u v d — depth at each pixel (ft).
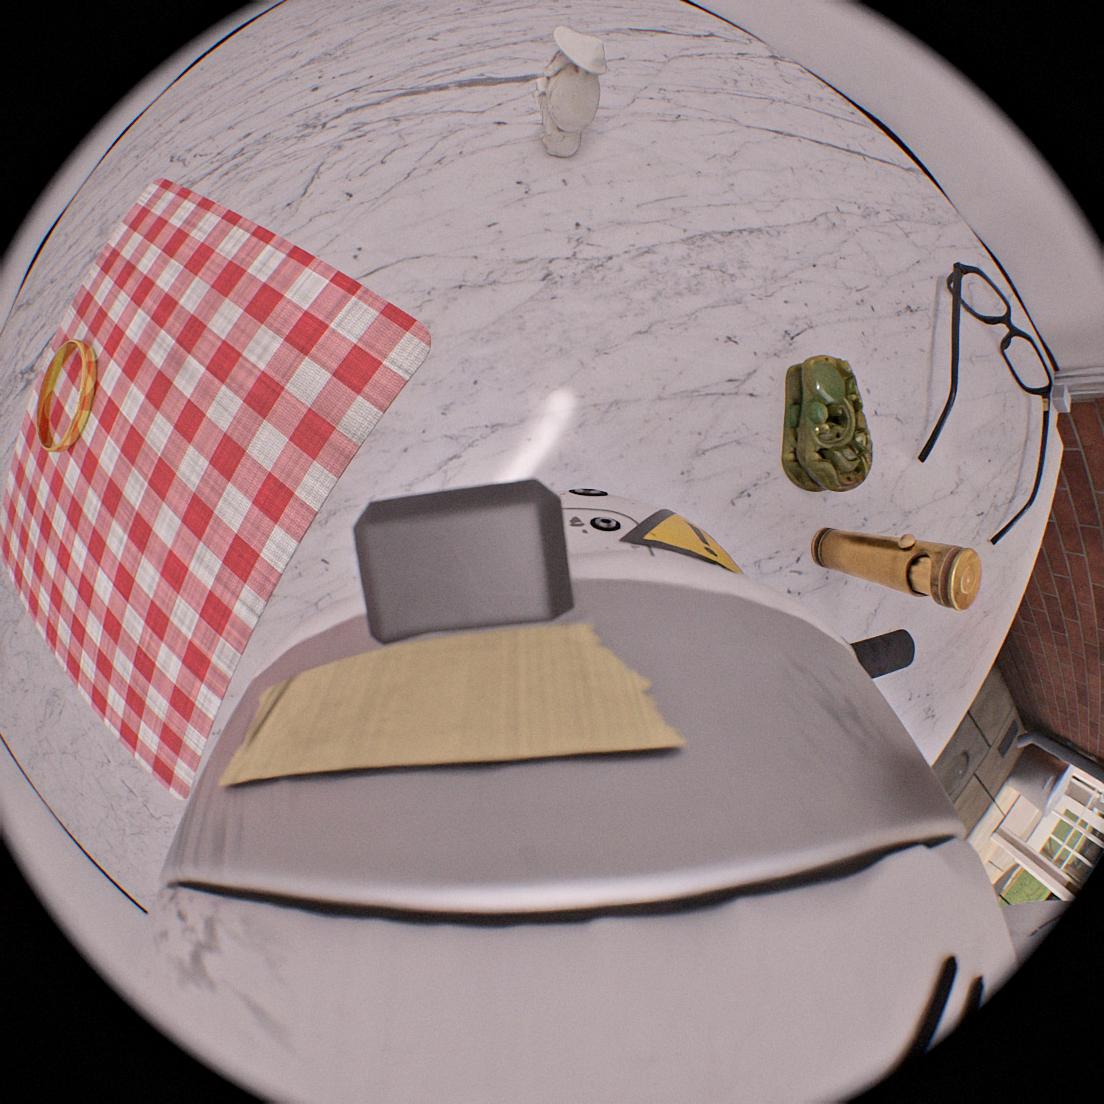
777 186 0.589
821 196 0.596
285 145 0.502
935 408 0.664
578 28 0.504
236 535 0.587
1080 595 1.905
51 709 0.575
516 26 0.493
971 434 0.680
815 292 0.619
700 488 0.641
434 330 0.584
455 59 0.503
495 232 0.571
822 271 0.615
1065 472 1.500
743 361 0.624
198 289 0.526
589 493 0.256
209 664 0.604
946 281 0.616
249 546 0.591
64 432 0.516
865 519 0.673
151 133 0.414
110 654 0.581
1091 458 1.199
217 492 0.576
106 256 0.470
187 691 0.605
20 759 0.566
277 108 0.478
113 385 0.524
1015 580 0.753
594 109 0.423
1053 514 1.828
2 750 0.521
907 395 0.655
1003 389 0.679
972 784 4.612
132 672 0.590
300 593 0.611
